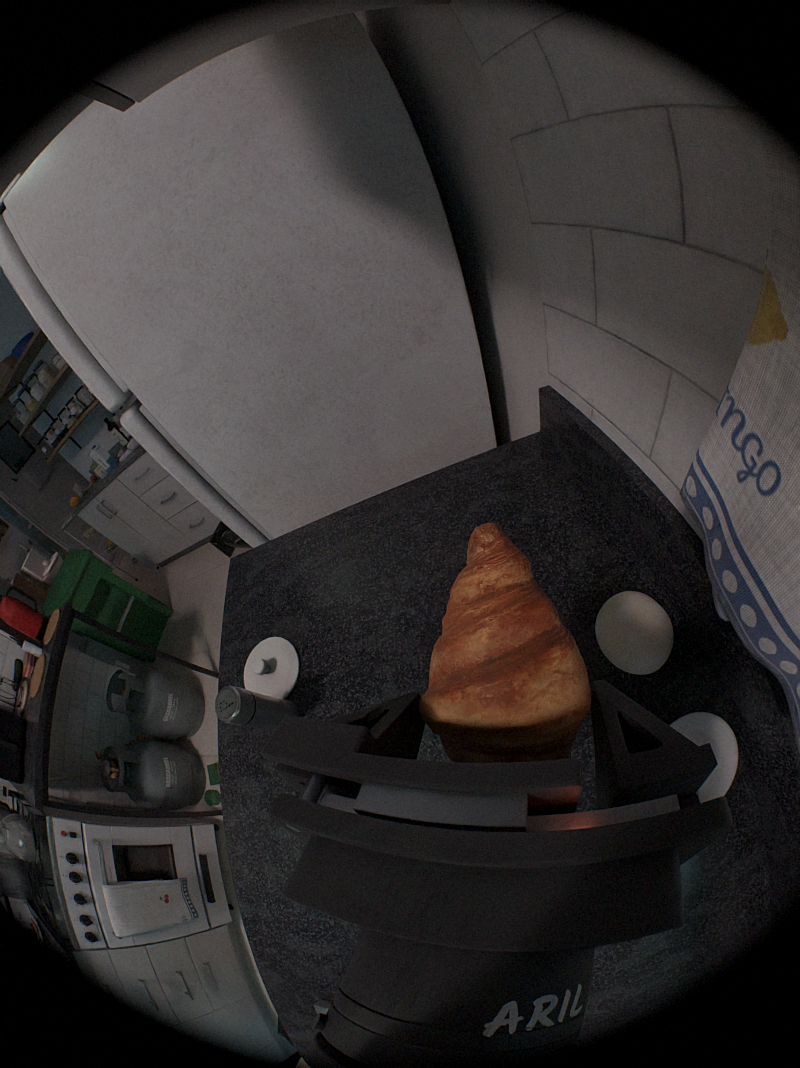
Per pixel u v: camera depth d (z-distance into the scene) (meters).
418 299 0.390
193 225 0.232
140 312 0.290
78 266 0.193
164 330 0.325
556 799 0.050
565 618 0.294
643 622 0.230
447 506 0.430
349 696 0.320
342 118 0.169
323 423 0.518
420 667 0.316
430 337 0.440
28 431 1.825
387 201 0.274
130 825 0.568
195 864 0.669
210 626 1.666
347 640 0.361
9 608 0.590
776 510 0.068
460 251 0.428
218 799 1.007
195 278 0.288
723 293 0.095
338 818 0.053
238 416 0.466
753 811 0.098
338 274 0.341
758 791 0.104
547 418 0.410
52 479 2.132
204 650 1.574
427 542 0.406
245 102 0.115
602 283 0.195
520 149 0.151
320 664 0.353
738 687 0.158
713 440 0.103
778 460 0.063
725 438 0.095
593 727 0.094
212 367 0.392
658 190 0.084
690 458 0.194
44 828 0.267
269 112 0.139
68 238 0.152
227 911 0.586
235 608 0.451
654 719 0.071
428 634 0.335
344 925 0.159
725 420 0.092
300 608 0.411
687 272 0.111
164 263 0.255
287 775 0.078
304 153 0.200
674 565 0.238
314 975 0.109
